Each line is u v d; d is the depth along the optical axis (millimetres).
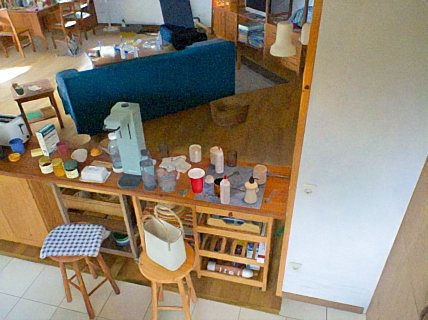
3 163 2499
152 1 7795
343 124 1677
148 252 2053
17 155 2508
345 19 1421
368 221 1964
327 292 2388
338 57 1511
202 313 2448
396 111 1578
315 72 1572
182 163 2369
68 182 2316
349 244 2095
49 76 6041
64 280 2409
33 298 2588
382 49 1449
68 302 2547
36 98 4256
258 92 5255
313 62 1544
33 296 2602
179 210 2463
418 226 1587
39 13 6847
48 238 2234
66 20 7458
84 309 2503
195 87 4512
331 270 2258
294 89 5296
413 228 1647
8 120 2608
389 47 1438
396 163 1722
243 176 2287
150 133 4412
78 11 7918
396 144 1666
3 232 2894
